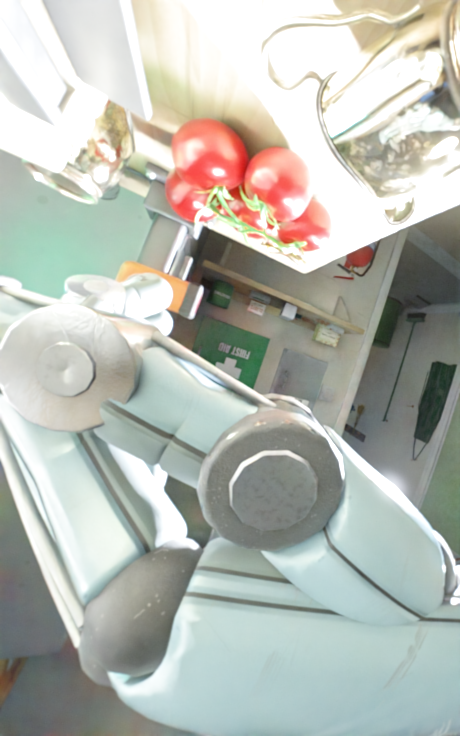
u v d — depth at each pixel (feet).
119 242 1.390
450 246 5.785
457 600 0.167
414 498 7.183
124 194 1.368
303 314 4.155
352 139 0.403
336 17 0.321
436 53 0.286
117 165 0.718
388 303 10.365
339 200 0.912
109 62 0.343
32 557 1.324
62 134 0.440
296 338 4.613
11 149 0.406
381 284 5.326
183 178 0.679
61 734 2.090
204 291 3.816
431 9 0.283
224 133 0.640
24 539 1.300
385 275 5.304
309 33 0.424
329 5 0.376
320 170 0.787
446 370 8.249
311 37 0.430
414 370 9.531
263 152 0.672
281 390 4.371
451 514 6.075
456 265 6.456
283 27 0.342
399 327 10.955
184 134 0.607
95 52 0.330
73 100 0.404
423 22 0.285
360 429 11.053
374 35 0.401
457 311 8.627
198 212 0.892
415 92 0.317
